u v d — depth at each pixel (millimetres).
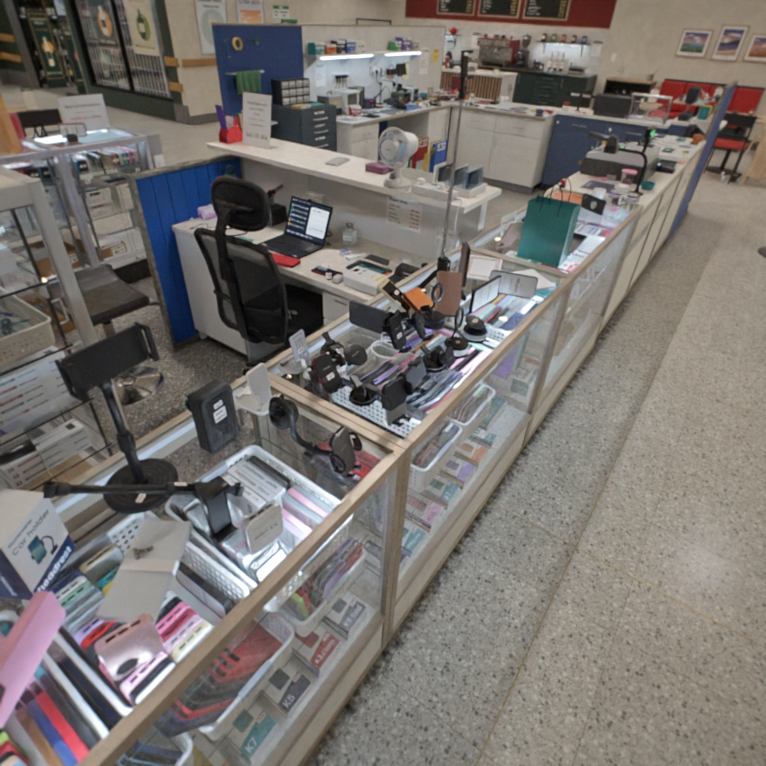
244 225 2066
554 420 2704
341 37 5068
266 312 2238
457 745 1486
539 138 5734
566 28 9649
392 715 1542
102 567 995
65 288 1460
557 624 1795
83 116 3412
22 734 820
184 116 8620
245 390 1256
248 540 869
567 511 2208
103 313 2333
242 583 956
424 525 1778
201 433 1059
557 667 1676
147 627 715
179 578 1026
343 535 1120
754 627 1817
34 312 1558
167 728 905
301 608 1158
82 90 10712
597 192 2752
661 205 3515
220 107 2738
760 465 2491
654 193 3045
